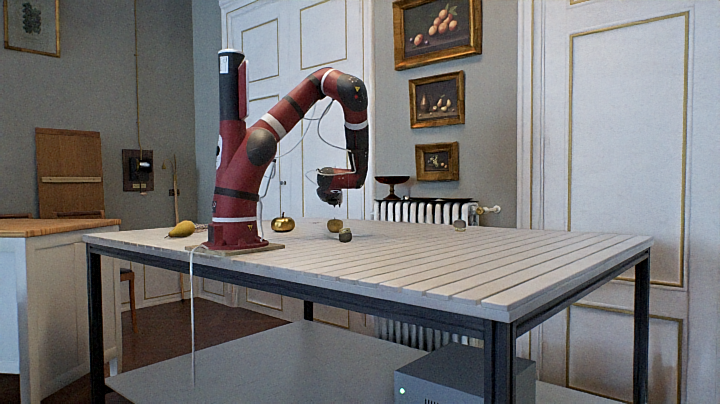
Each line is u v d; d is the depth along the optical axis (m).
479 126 2.615
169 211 4.416
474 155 2.641
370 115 3.080
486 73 2.576
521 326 0.882
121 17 4.060
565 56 2.303
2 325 2.305
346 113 1.756
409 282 1.002
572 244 1.586
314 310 3.565
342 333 2.716
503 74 2.512
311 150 3.520
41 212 3.578
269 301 3.926
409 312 0.969
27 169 3.584
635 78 2.113
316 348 2.473
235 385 2.026
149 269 4.286
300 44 3.546
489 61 2.562
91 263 2.020
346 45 3.243
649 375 2.121
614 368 2.214
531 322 0.912
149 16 4.237
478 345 2.509
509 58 2.487
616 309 2.196
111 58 4.008
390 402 1.858
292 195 3.676
